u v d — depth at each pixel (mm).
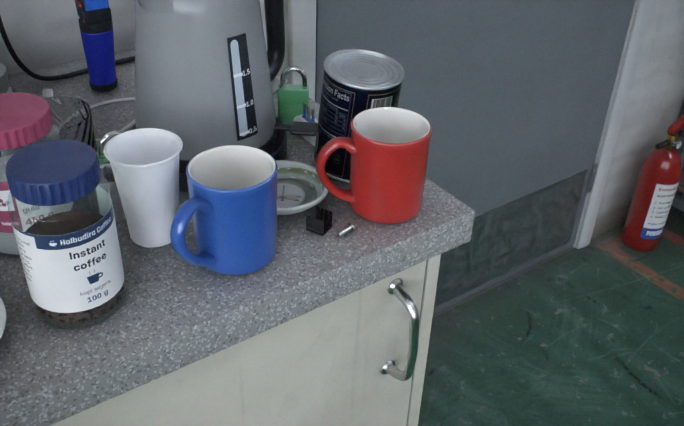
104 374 603
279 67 919
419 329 926
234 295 674
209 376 739
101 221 594
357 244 743
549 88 1808
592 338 1953
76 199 571
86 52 964
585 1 1727
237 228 662
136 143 717
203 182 702
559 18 1700
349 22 1351
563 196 2091
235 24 746
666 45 2028
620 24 1855
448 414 1727
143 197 685
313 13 1278
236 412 791
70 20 1051
